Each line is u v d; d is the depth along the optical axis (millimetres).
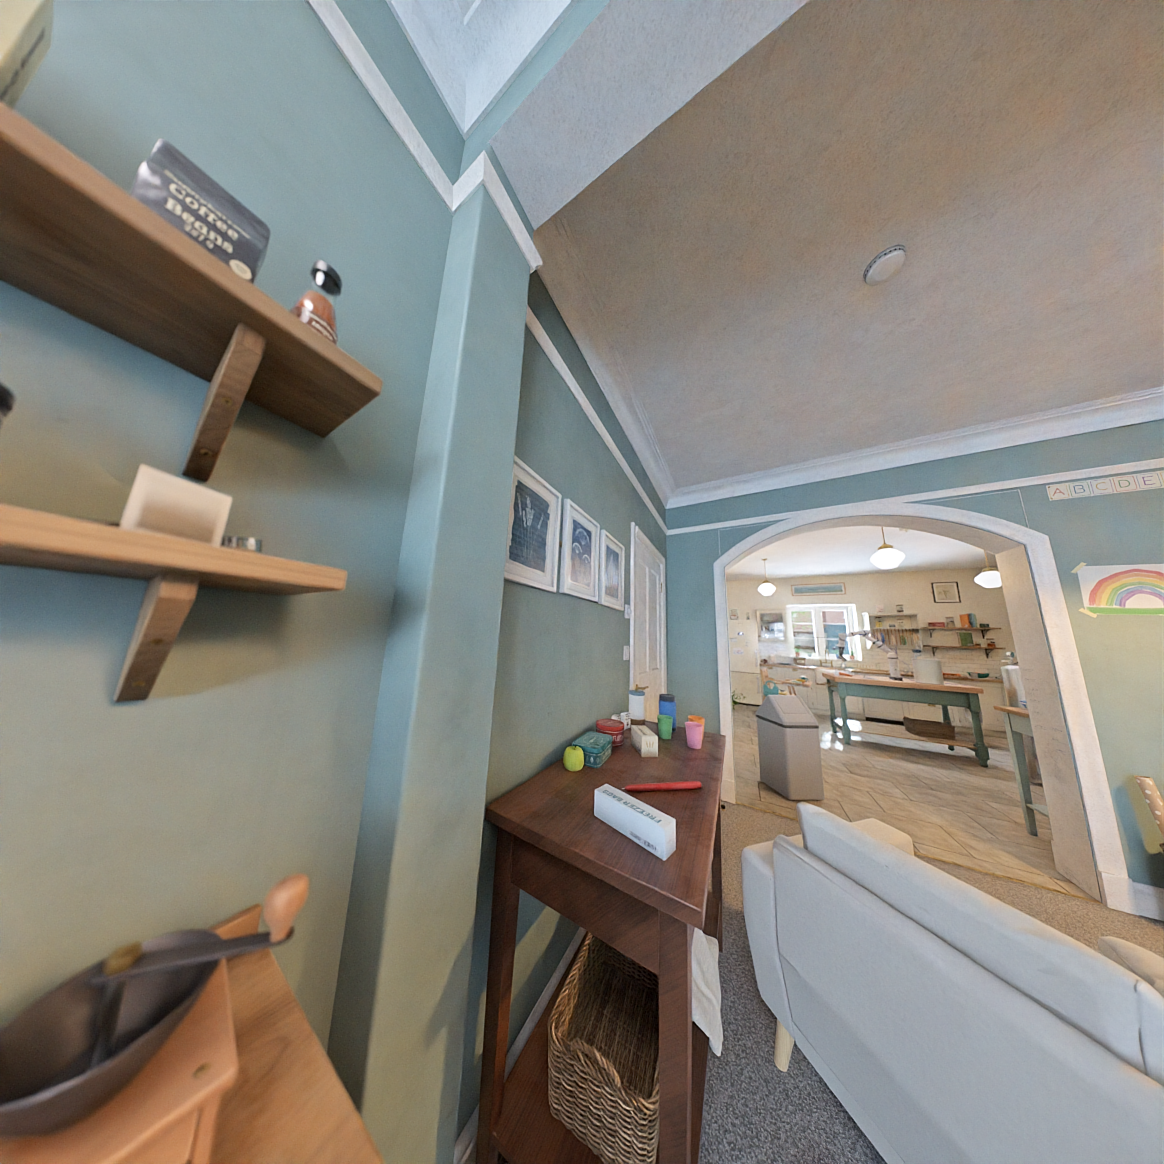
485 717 635
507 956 691
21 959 267
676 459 2496
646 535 2371
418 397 663
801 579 6526
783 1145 728
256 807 410
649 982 905
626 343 1530
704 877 545
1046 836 2029
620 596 1725
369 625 551
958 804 2446
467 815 581
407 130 657
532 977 898
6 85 245
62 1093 158
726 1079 846
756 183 964
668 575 3011
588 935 919
